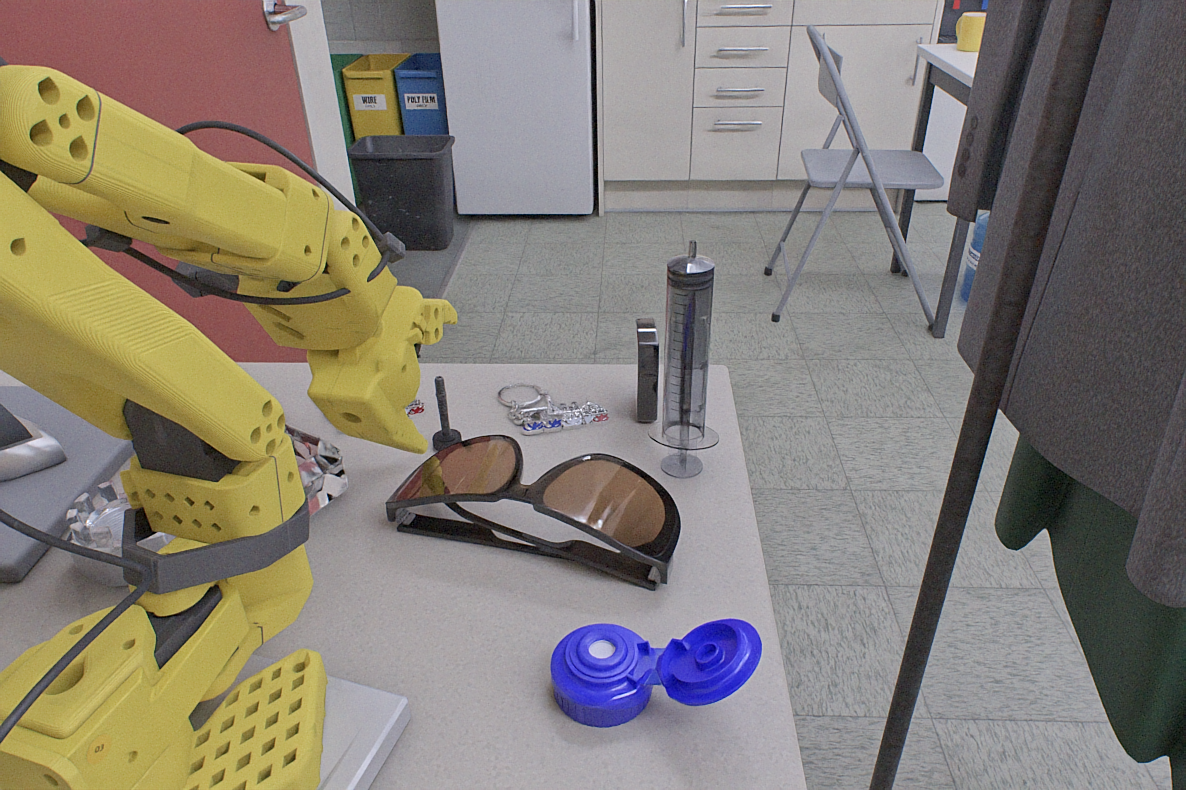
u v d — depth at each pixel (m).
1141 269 0.613
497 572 0.411
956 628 1.547
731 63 3.144
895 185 2.385
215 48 1.309
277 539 0.302
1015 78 0.813
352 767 0.306
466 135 3.238
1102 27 0.599
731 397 0.547
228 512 0.287
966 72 2.218
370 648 0.371
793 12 3.044
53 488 0.455
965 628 1.546
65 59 0.964
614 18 3.078
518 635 0.376
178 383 0.240
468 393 0.556
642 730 0.333
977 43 2.454
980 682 1.443
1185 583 0.578
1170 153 0.572
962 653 1.497
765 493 1.895
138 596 0.261
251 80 1.433
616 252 3.140
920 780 1.288
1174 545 0.571
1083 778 1.287
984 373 0.752
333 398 0.374
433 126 3.442
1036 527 1.003
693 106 3.231
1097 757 1.317
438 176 3.016
